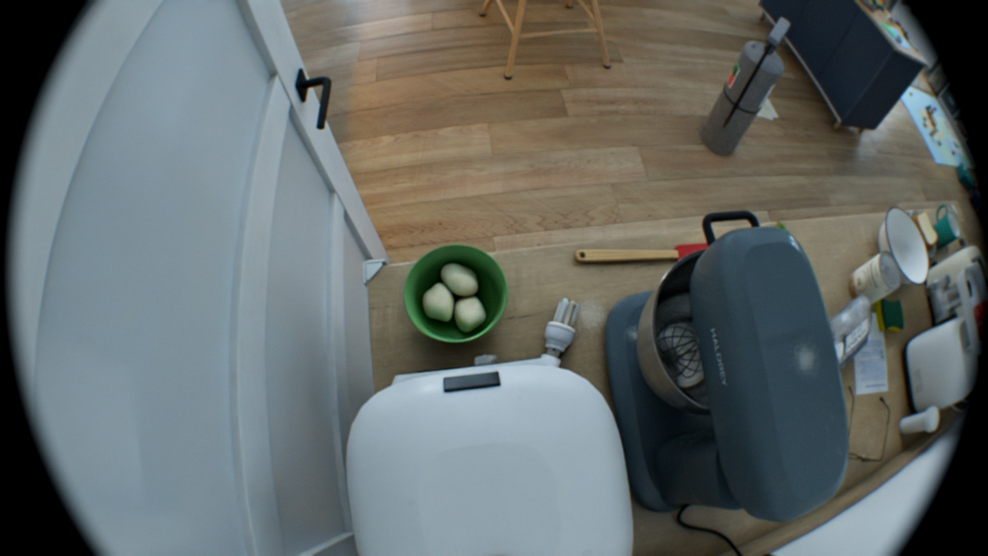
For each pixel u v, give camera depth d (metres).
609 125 1.995
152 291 0.338
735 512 0.586
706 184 1.886
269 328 0.620
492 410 0.425
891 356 0.676
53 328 0.189
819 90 2.234
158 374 0.328
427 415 0.423
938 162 2.115
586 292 0.731
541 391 0.435
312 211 0.892
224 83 0.496
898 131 2.189
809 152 2.005
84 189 0.235
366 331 1.262
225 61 0.491
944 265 0.656
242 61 0.546
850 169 1.986
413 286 0.678
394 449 0.408
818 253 0.766
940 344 0.540
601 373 0.682
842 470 0.310
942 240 0.748
